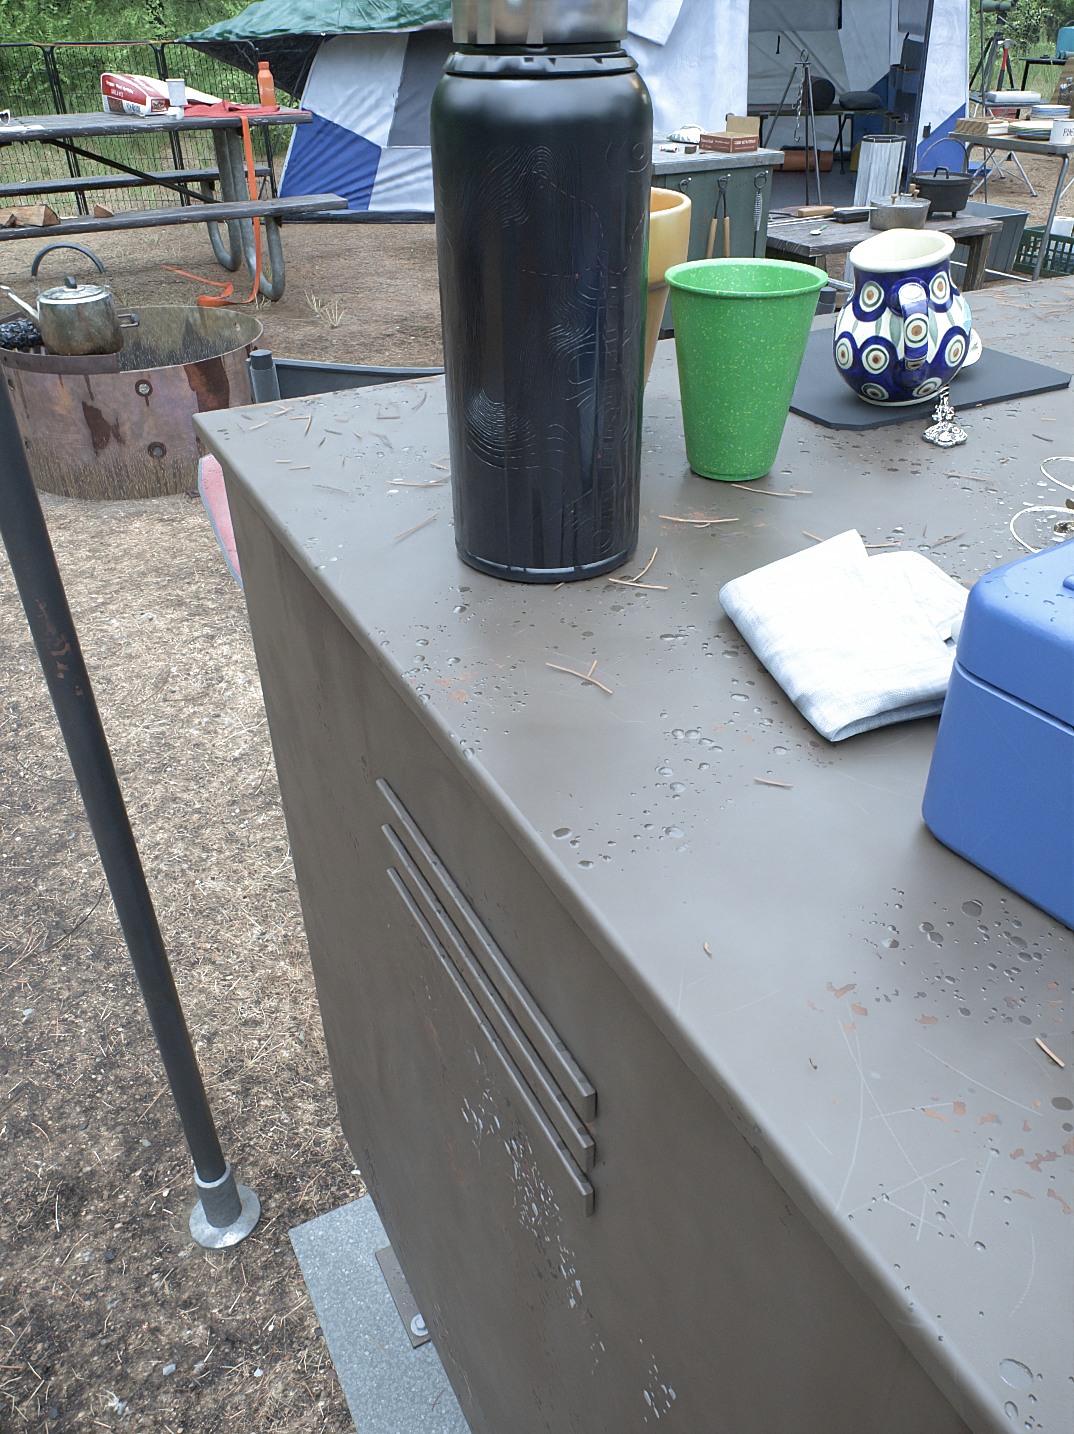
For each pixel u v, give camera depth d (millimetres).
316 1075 1485
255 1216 1307
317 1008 1583
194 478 3237
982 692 319
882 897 336
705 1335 372
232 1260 1268
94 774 937
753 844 358
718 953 317
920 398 705
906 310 640
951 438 665
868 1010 299
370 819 626
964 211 5573
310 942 980
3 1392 1152
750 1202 313
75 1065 1504
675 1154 354
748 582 469
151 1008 1095
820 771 390
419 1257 898
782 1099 275
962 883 341
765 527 568
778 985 307
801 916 330
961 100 6420
